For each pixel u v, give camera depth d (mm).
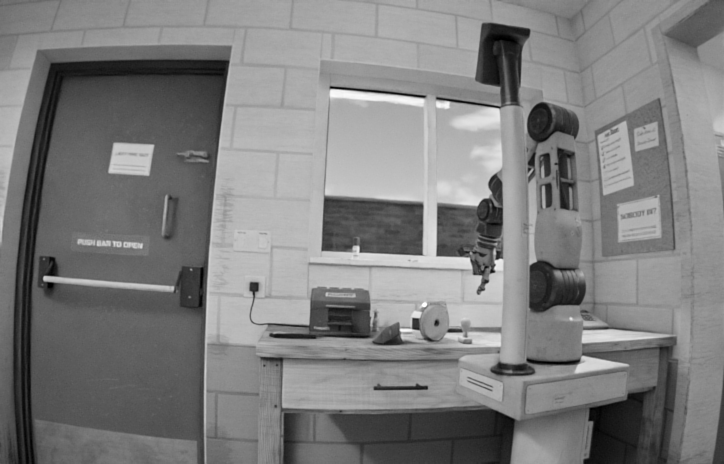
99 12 1704
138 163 1850
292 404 1095
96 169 1823
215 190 1682
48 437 1654
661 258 1411
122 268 1793
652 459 1212
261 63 1762
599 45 1773
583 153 1902
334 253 1835
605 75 1748
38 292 1729
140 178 1845
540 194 926
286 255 1688
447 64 1864
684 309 1262
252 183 1703
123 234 1809
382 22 1850
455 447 1681
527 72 1914
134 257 1805
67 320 1734
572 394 725
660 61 1375
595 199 1851
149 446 1716
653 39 1399
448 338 1340
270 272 1676
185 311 1808
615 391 757
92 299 1760
